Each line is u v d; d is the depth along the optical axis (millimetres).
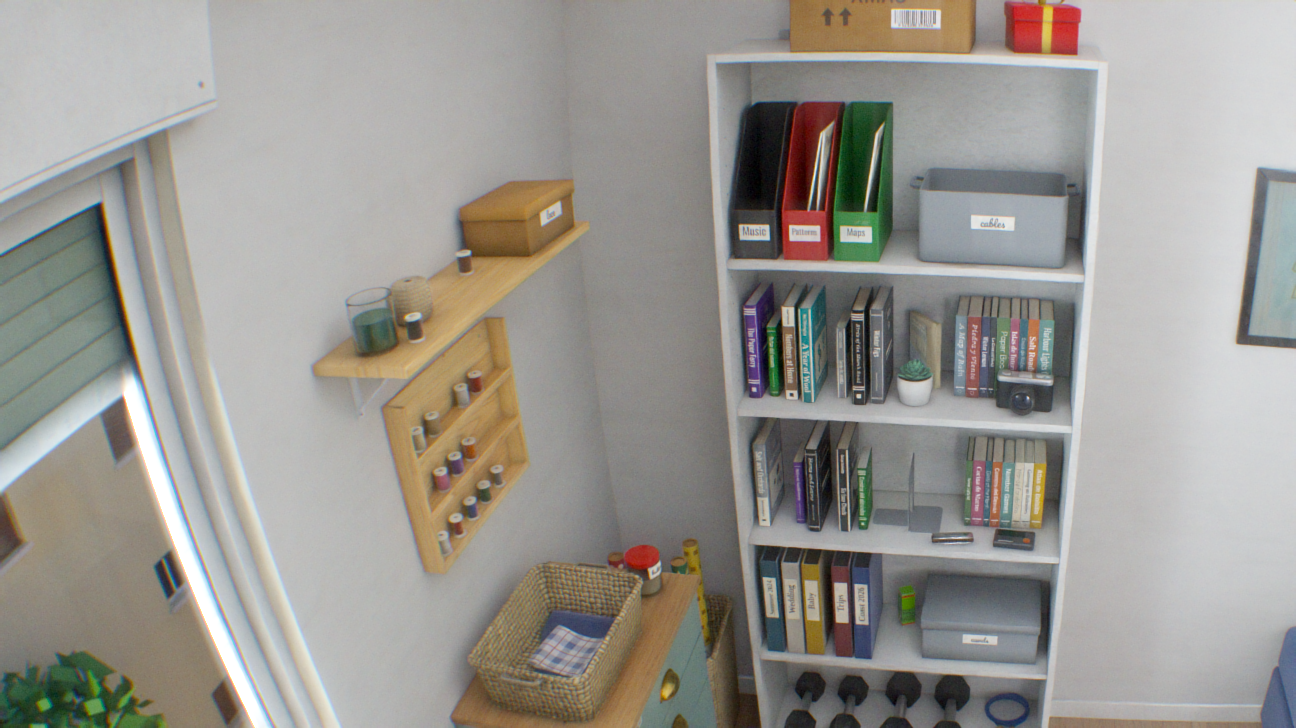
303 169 1331
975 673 2673
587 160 2371
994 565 2825
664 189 2396
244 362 1244
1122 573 2827
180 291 1120
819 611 2636
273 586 1364
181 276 1108
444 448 1868
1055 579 2591
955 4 1864
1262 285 2371
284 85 1242
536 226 1860
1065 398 2419
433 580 1852
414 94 1621
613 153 2358
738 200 2165
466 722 1904
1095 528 2762
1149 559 2797
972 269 2135
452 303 1636
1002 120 2233
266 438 1311
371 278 1572
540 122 2167
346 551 1544
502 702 1927
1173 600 2859
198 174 1085
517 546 2237
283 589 1364
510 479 2092
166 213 1063
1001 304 2394
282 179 1282
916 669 2683
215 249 1148
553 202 1907
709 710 2537
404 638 1738
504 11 1904
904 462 2690
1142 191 2303
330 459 1489
